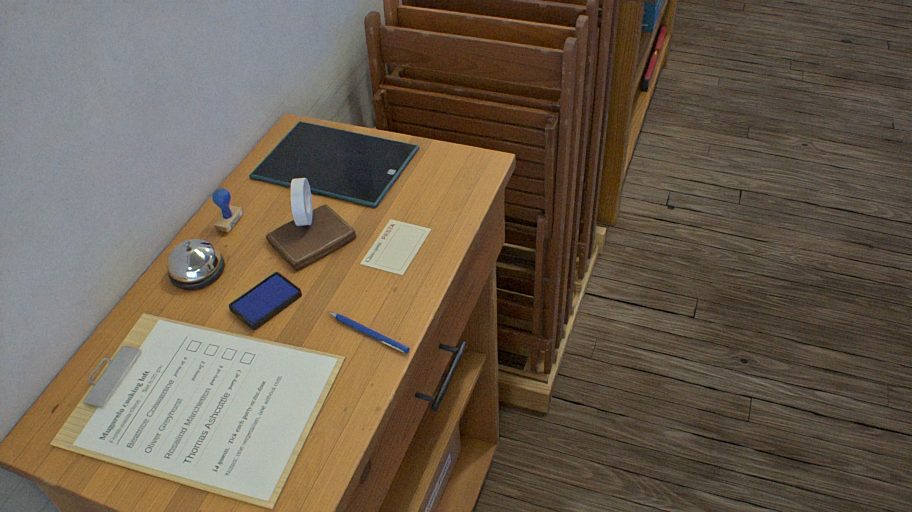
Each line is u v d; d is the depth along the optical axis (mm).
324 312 1096
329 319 1086
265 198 1280
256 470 915
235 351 1046
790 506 1896
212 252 1141
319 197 1275
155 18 1072
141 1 1038
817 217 2637
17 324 954
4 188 891
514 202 1818
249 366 1026
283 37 1400
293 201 1149
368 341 1055
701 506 1911
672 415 2105
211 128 1258
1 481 976
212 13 1191
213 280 1142
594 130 2015
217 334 1068
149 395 999
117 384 1007
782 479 1950
